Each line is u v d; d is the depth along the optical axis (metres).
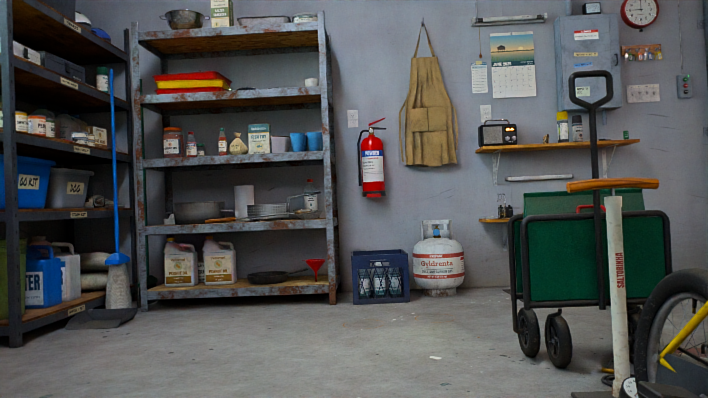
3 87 2.392
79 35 3.147
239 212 3.405
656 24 3.474
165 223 3.443
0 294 2.465
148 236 3.596
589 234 1.739
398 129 3.535
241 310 3.035
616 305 1.451
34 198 2.708
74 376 1.903
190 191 3.589
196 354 2.129
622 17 3.474
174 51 3.535
